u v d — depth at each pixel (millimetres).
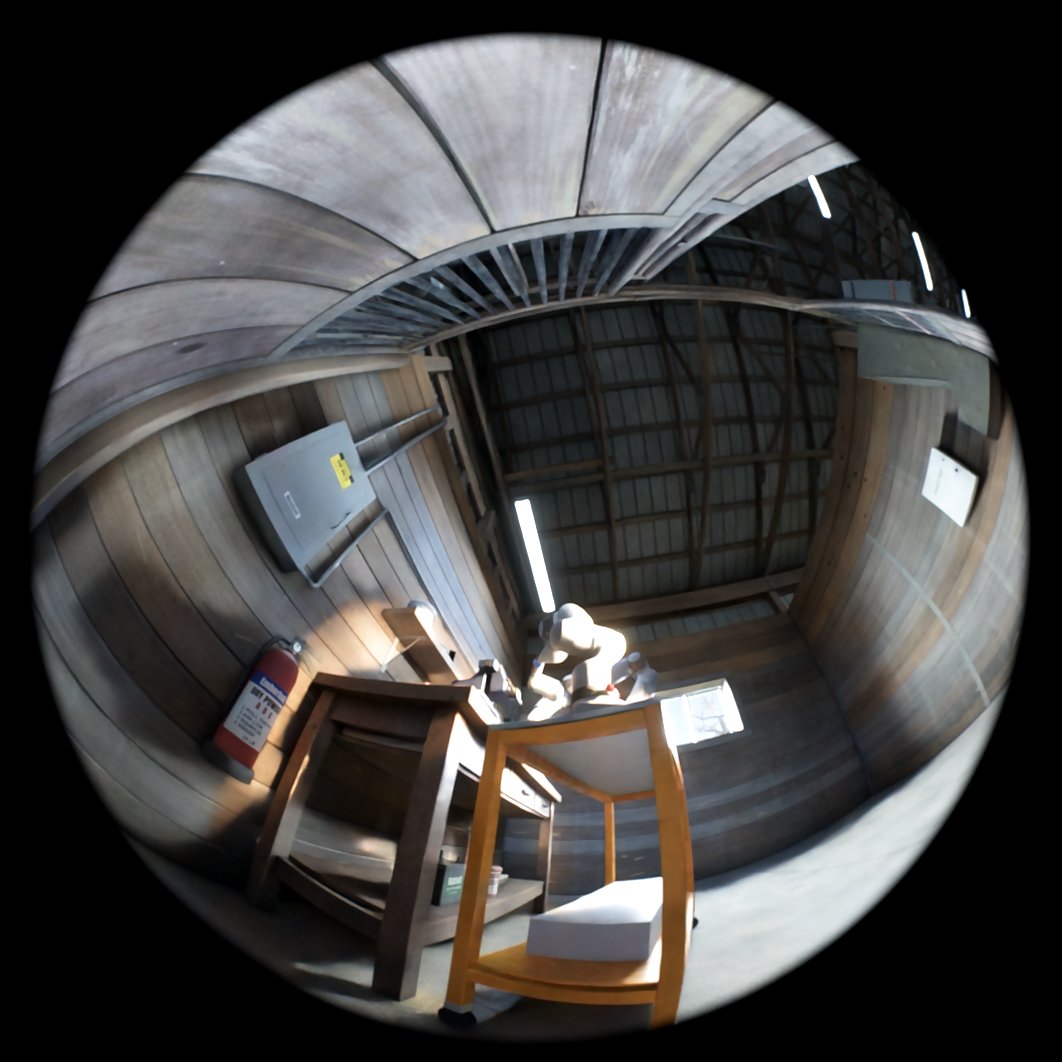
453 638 1905
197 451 449
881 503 1320
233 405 556
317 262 273
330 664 879
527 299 1031
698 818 1570
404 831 403
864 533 1584
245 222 88
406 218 260
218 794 273
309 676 772
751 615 3437
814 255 2051
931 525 747
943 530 617
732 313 2997
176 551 386
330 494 906
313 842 466
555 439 3918
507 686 798
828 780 1187
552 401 3825
